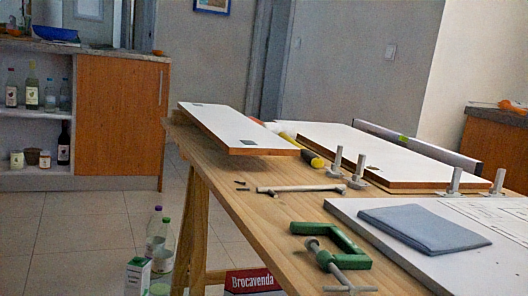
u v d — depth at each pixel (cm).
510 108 219.9
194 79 442.1
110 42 1003.2
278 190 88.8
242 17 443.5
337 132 153.0
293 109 361.0
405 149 138.4
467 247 69.8
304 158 115.1
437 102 228.1
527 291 59.1
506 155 209.4
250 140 103.4
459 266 63.4
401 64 241.1
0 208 256.9
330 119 306.9
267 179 97.0
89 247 224.2
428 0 224.6
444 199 93.9
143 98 289.5
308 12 342.2
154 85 289.9
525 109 219.9
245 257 232.9
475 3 220.4
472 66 229.9
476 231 77.9
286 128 134.6
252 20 447.9
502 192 110.3
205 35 435.0
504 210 91.5
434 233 71.8
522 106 229.2
